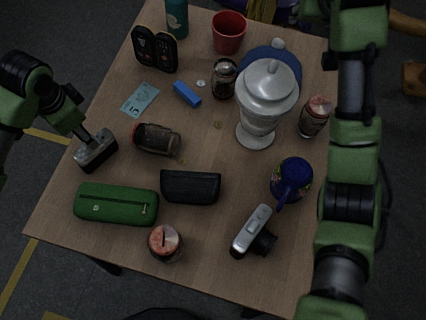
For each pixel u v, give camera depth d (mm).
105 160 972
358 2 456
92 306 1559
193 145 1005
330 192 529
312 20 590
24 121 610
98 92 1069
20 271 1609
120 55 1131
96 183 894
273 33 1193
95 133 1010
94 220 905
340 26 466
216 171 974
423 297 1623
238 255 835
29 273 1607
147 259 869
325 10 539
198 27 1192
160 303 1574
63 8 2294
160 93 1075
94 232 892
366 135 502
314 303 406
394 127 2002
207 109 1057
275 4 1568
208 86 1092
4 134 598
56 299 1566
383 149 1940
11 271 1608
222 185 957
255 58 1120
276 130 1035
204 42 1166
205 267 866
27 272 1609
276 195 934
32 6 2292
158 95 1072
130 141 961
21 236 1675
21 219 1709
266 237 838
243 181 964
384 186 1848
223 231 905
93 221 904
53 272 1613
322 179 975
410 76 2115
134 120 1033
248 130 930
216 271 863
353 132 504
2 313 1534
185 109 1055
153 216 869
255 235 820
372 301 1608
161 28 1185
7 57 579
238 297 839
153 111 1048
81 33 2211
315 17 564
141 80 1093
